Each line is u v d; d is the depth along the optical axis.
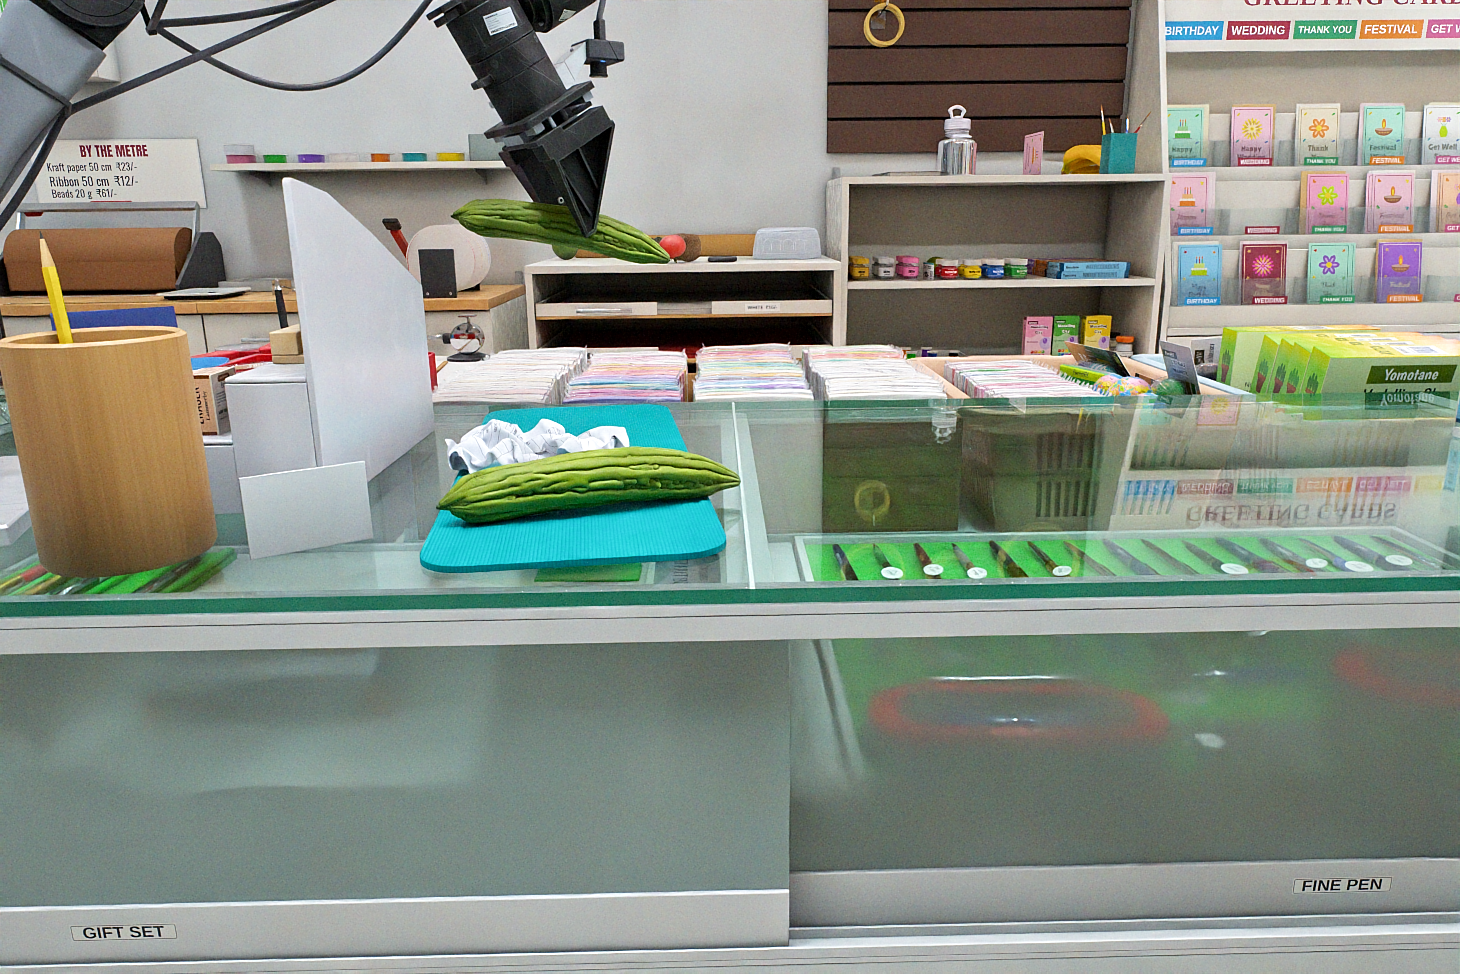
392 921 0.574
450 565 0.546
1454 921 0.603
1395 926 0.602
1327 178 2.876
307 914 0.571
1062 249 3.128
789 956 0.581
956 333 3.190
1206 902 0.601
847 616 0.526
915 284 2.762
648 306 2.561
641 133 3.022
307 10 0.776
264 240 3.080
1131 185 2.921
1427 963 0.592
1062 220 3.105
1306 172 2.875
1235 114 2.906
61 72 0.647
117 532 0.541
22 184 0.695
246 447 0.648
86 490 0.531
